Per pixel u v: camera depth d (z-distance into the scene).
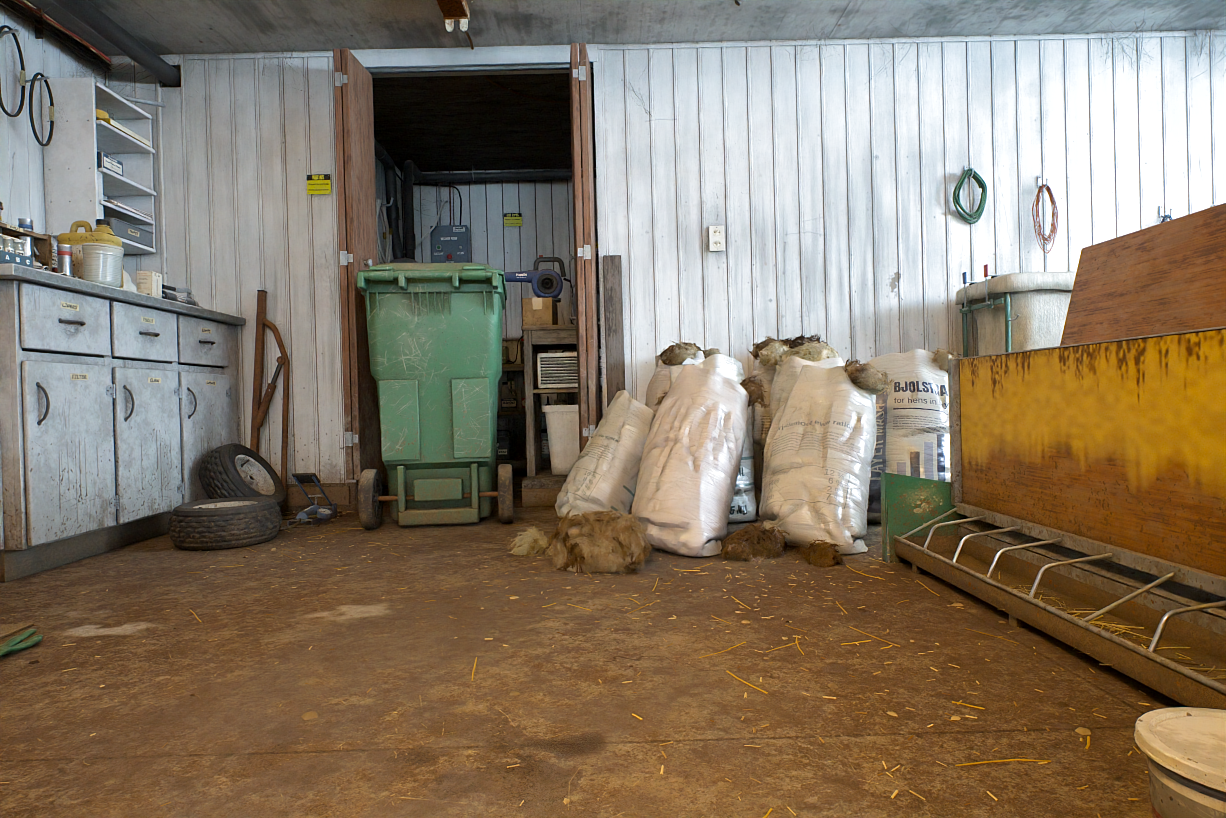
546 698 1.267
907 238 3.652
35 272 2.271
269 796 0.970
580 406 3.431
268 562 2.461
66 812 0.944
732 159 3.642
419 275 2.935
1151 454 1.425
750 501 2.986
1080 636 1.349
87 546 2.625
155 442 2.908
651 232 3.643
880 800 0.921
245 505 2.757
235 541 2.715
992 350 3.318
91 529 2.533
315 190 3.609
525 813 0.913
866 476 2.495
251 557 2.552
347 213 3.387
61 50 3.318
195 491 3.183
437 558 2.452
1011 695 1.227
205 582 2.197
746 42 3.635
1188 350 1.328
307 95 3.621
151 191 3.548
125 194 3.555
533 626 1.677
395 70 3.642
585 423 3.402
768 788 0.956
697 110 3.639
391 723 1.183
